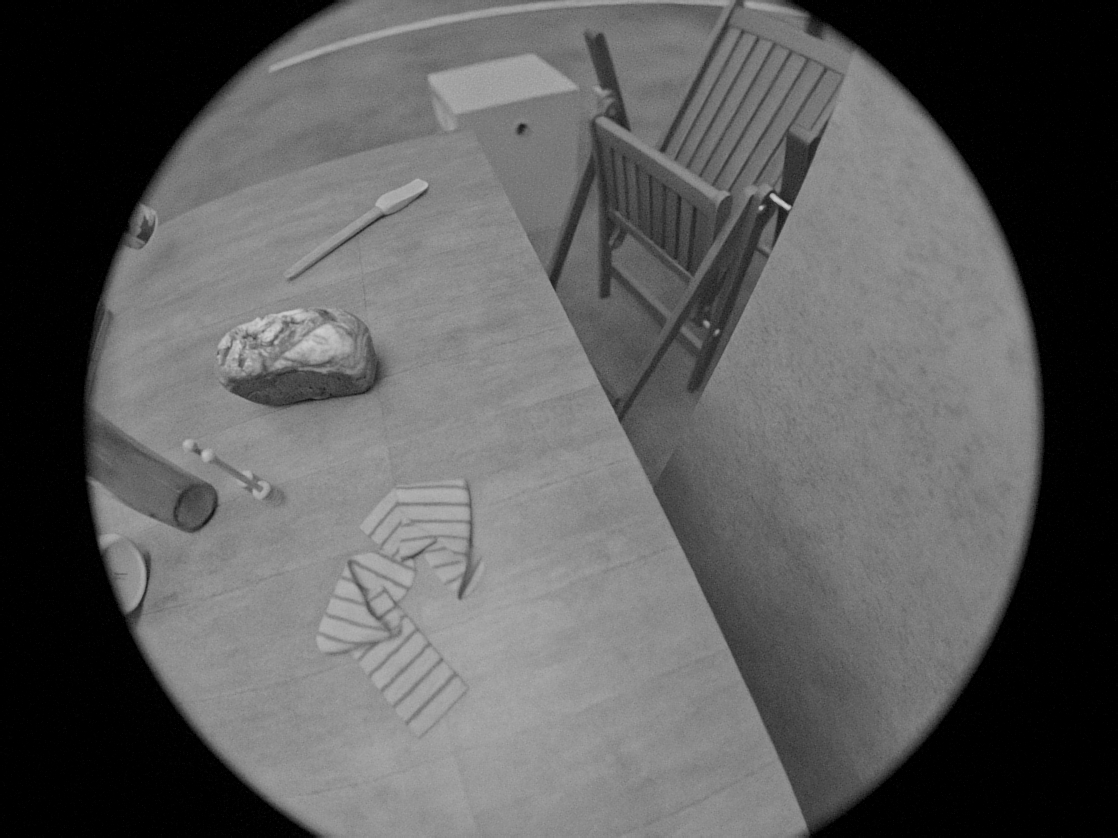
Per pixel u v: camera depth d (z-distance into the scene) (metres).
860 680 0.472
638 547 0.399
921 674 0.367
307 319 0.417
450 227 0.640
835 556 0.469
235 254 0.632
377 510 0.417
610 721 0.328
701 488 0.779
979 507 0.279
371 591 0.373
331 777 0.302
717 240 0.853
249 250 0.635
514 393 0.487
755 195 0.764
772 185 0.919
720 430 0.646
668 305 1.599
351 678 0.343
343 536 0.406
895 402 0.336
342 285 0.582
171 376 0.510
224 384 0.413
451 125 1.405
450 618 0.369
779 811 0.286
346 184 0.717
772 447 0.531
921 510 0.337
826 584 0.499
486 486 0.431
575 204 1.161
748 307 0.490
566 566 0.391
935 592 0.337
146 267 0.638
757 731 0.320
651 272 1.689
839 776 0.554
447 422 0.469
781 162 0.889
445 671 0.346
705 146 1.016
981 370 0.253
